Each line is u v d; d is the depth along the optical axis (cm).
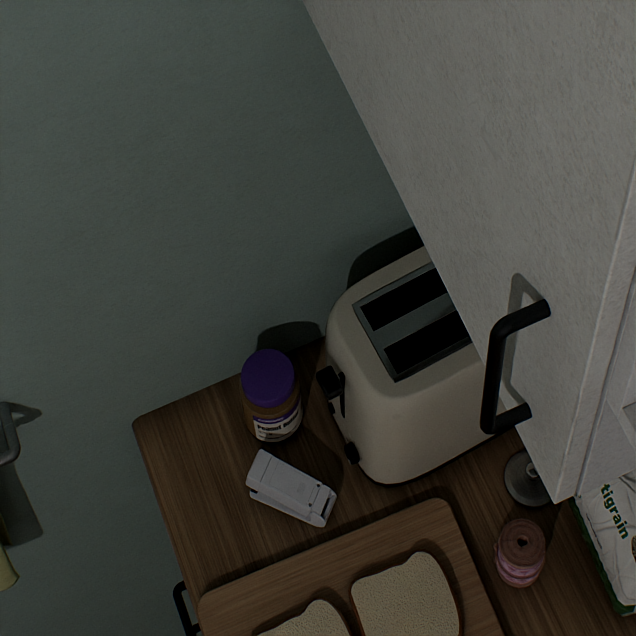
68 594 192.7
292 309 159.4
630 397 80.4
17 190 123.2
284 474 153.1
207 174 133.2
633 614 148.3
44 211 127.0
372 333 145.1
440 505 153.9
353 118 136.3
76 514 175.4
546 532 153.4
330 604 147.5
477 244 92.0
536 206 78.1
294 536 154.6
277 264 150.7
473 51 79.8
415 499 156.2
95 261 136.2
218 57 121.1
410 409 142.6
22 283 133.9
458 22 80.7
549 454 91.9
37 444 158.2
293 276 154.0
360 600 147.6
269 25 120.7
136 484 176.1
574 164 70.4
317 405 162.7
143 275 141.5
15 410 150.7
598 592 149.7
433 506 153.9
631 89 60.9
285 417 155.5
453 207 94.7
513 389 95.1
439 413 145.7
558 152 72.0
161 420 162.7
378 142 109.3
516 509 155.0
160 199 133.0
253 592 149.9
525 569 145.9
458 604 148.2
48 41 111.0
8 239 127.9
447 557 150.9
